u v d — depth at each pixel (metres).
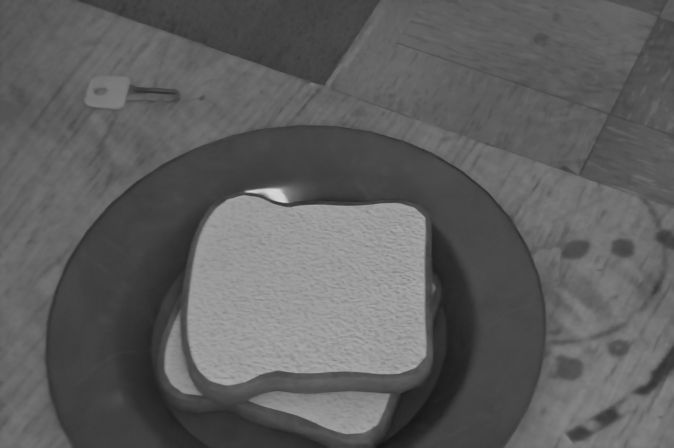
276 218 0.667
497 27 1.818
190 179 0.696
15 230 0.702
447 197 0.688
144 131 0.741
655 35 1.807
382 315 0.633
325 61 1.627
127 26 0.788
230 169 0.700
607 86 1.754
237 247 0.657
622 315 0.669
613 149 1.692
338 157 0.704
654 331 0.663
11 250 0.695
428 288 0.642
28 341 0.663
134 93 0.755
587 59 1.782
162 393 0.639
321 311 0.635
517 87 1.754
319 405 0.620
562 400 0.641
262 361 0.619
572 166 1.677
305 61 1.570
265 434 0.626
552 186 0.717
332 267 0.650
